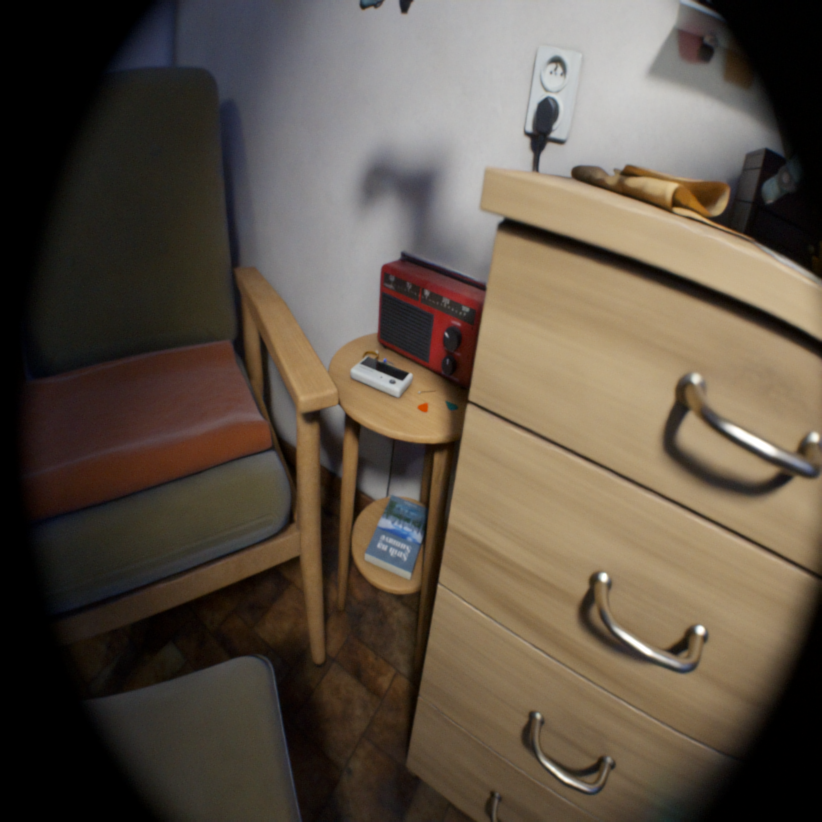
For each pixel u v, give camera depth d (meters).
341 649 0.879
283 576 0.995
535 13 0.579
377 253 0.885
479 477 0.371
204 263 0.891
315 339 1.078
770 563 0.257
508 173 0.261
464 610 0.443
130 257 0.789
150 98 0.746
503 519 0.372
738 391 0.238
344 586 0.915
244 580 0.964
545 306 0.288
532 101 0.621
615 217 0.236
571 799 0.465
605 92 0.571
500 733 0.489
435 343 0.676
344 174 0.861
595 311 0.271
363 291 0.940
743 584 0.273
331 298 0.999
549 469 0.330
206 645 0.821
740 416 0.242
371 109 0.778
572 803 0.469
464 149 0.714
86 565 0.463
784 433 0.229
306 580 0.744
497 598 0.410
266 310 0.724
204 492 0.559
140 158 0.760
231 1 0.853
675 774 0.365
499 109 0.660
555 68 0.593
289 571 1.009
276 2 0.797
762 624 0.272
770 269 0.199
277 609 0.923
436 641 0.490
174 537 0.534
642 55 0.526
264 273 1.099
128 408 0.643
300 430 0.608
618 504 0.308
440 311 0.650
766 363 0.224
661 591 0.312
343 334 1.019
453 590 0.441
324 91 0.816
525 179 0.256
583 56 0.568
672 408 0.264
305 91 0.839
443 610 0.462
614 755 0.400
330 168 0.874
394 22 0.694
